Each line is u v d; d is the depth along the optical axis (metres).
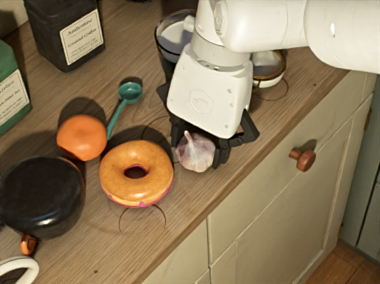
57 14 1.005
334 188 1.520
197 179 0.965
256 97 1.053
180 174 0.972
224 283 1.228
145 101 1.057
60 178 0.897
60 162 0.913
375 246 1.724
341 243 1.915
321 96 1.072
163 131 1.020
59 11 1.007
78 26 1.047
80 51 1.082
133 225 0.924
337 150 1.381
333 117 1.222
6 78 0.972
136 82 1.081
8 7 1.127
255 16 0.699
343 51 0.564
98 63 1.110
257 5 0.700
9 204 0.875
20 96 1.015
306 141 1.174
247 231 1.178
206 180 0.964
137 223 0.926
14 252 0.905
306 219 1.470
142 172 0.976
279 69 1.042
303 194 1.354
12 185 0.893
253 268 1.351
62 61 1.076
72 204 0.878
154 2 1.194
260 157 1.002
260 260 1.360
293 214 1.373
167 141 1.008
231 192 1.024
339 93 1.179
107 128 1.008
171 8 1.183
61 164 0.911
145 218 0.930
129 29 1.155
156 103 1.053
